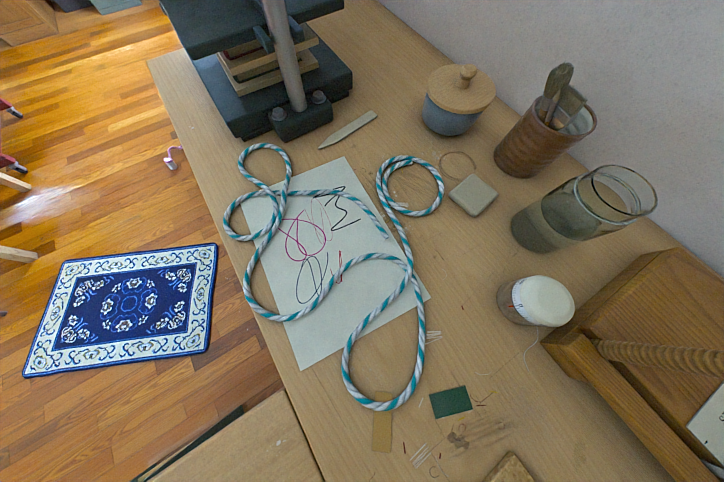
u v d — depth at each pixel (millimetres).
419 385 281
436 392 278
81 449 956
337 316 310
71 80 1851
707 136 285
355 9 604
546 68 387
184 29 303
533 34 379
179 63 521
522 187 390
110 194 1435
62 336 1113
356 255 343
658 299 275
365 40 552
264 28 313
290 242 352
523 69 416
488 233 357
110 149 1574
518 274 333
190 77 503
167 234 1328
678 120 297
